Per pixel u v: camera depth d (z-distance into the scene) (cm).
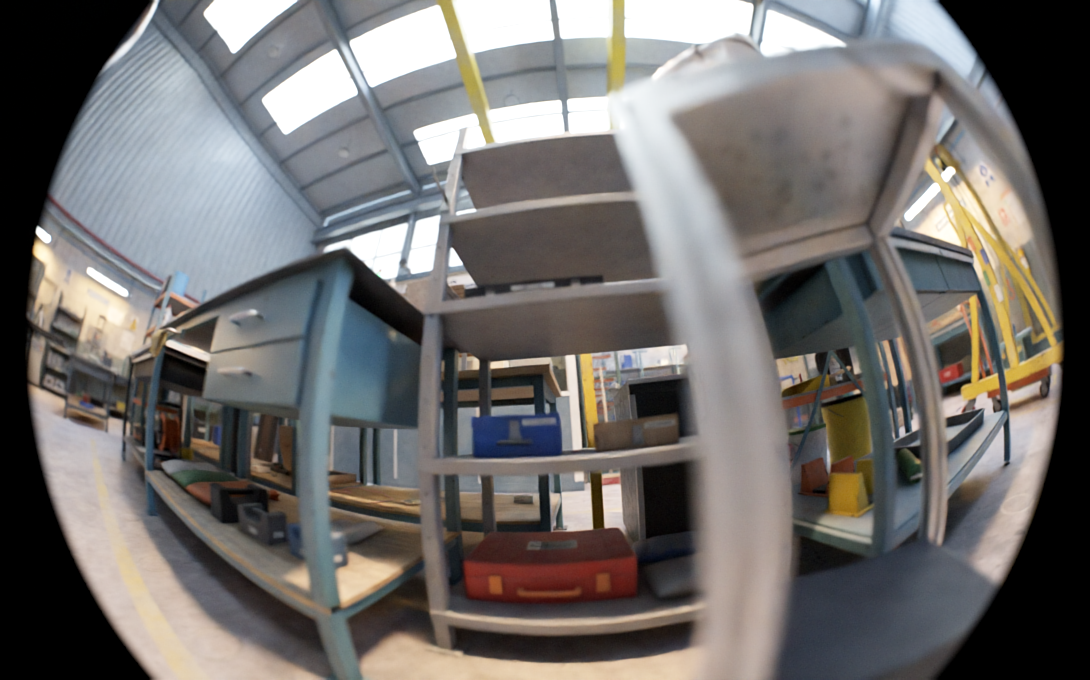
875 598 10.5
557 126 698.8
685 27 400.6
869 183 23.0
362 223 786.2
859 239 31.7
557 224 80.7
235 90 334.1
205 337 74.9
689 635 40.8
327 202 827.2
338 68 431.5
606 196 72.9
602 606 47.7
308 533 32.4
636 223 80.7
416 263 758.2
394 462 286.1
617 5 316.6
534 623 42.8
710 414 12.8
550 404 168.0
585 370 137.1
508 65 526.1
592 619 43.0
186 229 338.6
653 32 429.8
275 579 29.7
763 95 15.1
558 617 44.8
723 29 372.4
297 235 756.3
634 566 52.1
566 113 607.6
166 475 49.5
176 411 123.1
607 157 92.2
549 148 88.3
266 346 43.7
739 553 10.4
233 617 22.9
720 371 13.6
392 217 787.6
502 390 143.8
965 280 29.0
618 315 74.2
